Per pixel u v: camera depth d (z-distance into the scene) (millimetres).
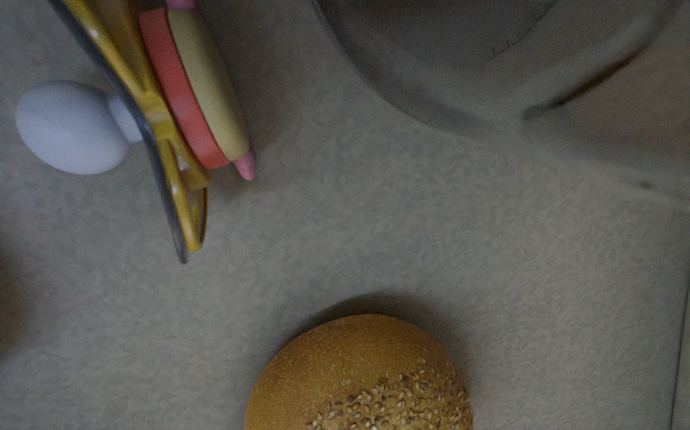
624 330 199
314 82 128
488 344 184
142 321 146
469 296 172
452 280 167
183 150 97
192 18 94
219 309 150
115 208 130
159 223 134
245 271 147
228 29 119
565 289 181
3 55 113
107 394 155
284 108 129
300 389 144
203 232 118
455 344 180
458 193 152
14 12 111
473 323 178
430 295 167
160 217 134
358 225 149
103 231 132
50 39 113
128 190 129
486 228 161
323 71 127
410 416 147
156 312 146
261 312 154
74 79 116
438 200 152
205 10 116
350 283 157
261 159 133
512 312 180
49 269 133
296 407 144
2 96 116
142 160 126
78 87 99
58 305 138
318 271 153
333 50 126
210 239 140
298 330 161
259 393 151
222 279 146
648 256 184
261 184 136
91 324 143
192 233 103
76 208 128
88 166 103
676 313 202
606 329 196
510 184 155
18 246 129
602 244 176
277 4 119
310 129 133
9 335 139
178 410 164
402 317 169
